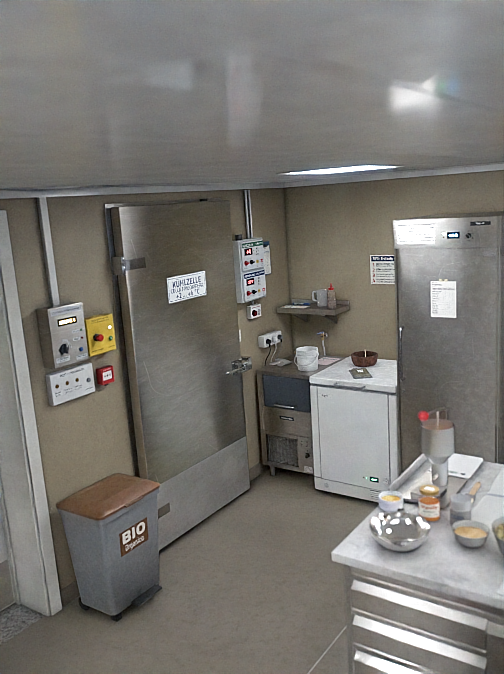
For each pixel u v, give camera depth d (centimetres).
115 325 365.5
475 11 53.3
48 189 322.1
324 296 500.2
